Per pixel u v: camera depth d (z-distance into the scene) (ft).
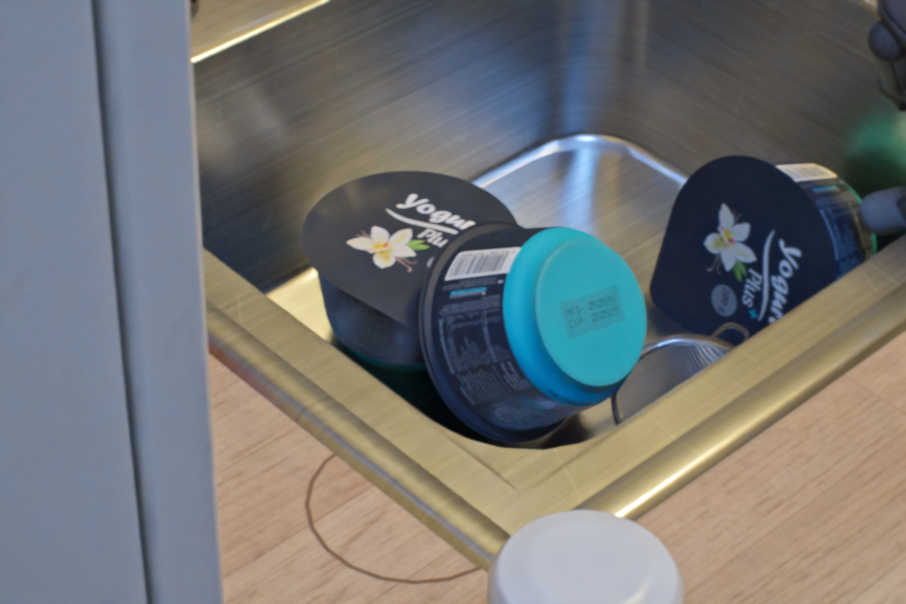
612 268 3.188
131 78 1.384
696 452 2.572
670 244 3.515
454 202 3.452
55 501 1.545
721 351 3.295
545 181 3.831
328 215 3.415
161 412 1.581
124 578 1.650
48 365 1.467
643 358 3.302
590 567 2.162
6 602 1.562
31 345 1.444
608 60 3.841
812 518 2.510
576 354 3.116
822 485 2.553
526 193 3.801
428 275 3.216
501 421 3.218
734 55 3.649
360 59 3.476
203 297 1.551
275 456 2.563
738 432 2.603
